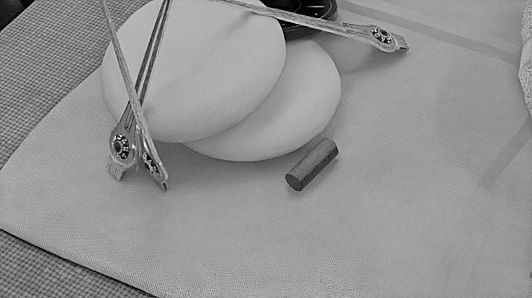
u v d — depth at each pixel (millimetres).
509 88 499
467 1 548
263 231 444
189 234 445
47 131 494
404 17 541
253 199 457
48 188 468
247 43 461
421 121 486
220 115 446
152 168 449
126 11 559
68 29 551
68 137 490
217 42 466
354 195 456
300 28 495
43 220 455
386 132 482
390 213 448
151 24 483
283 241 440
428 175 462
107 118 499
